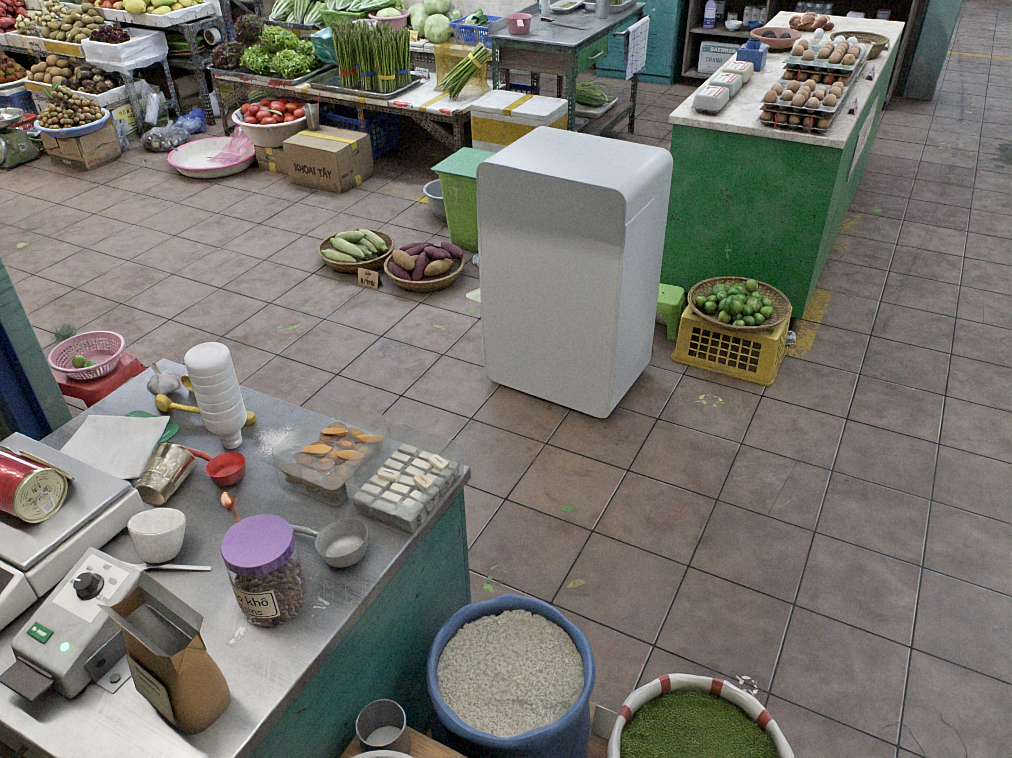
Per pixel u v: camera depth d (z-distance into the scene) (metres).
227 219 4.217
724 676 2.011
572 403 2.849
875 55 3.537
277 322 3.389
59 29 5.130
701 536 2.390
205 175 4.633
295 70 4.629
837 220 3.531
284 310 3.466
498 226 2.596
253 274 3.730
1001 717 1.912
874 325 3.299
